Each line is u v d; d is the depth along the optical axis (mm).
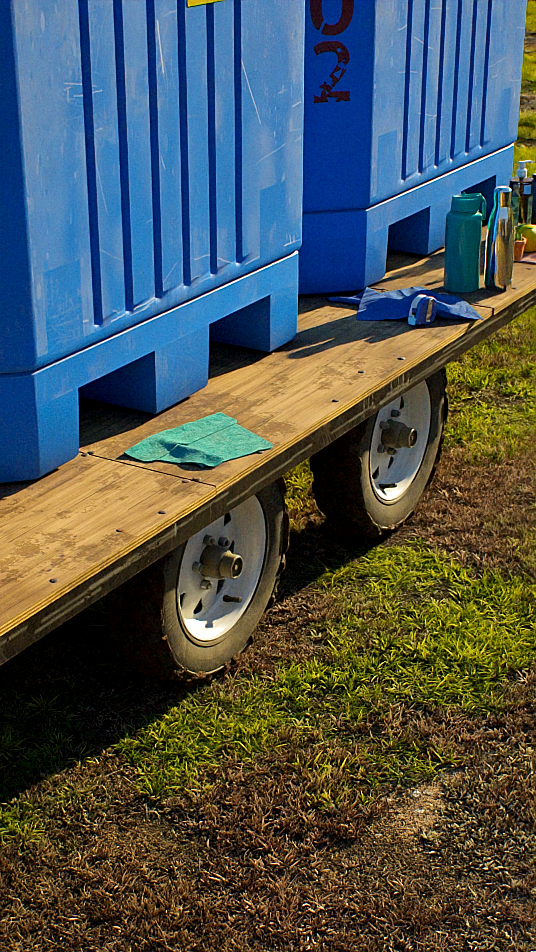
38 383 2626
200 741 2967
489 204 4341
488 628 3355
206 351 3076
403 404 3823
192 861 2619
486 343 5124
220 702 3083
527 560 3645
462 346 3524
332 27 3444
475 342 3587
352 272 3711
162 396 2975
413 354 3329
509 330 5239
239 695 3082
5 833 2703
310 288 3703
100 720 3037
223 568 3069
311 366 3264
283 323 3326
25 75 2412
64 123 2521
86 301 2680
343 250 3681
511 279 3751
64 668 3208
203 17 2796
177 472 2746
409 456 3860
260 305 3271
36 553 2448
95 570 2416
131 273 2781
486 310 3617
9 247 2498
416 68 3700
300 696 3108
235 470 2751
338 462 3530
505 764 2878
